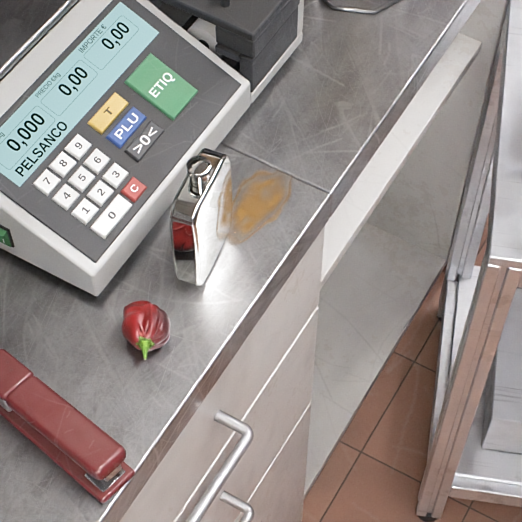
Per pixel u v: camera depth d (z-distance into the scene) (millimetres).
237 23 1065
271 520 1533
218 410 1080
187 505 1126
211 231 992
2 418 949
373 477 1932
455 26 1248
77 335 995
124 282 1027
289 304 1143
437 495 1811
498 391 1744
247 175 1100
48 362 980
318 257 1165
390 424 1986
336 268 2005
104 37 1053
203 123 1068
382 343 1932
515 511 1918
